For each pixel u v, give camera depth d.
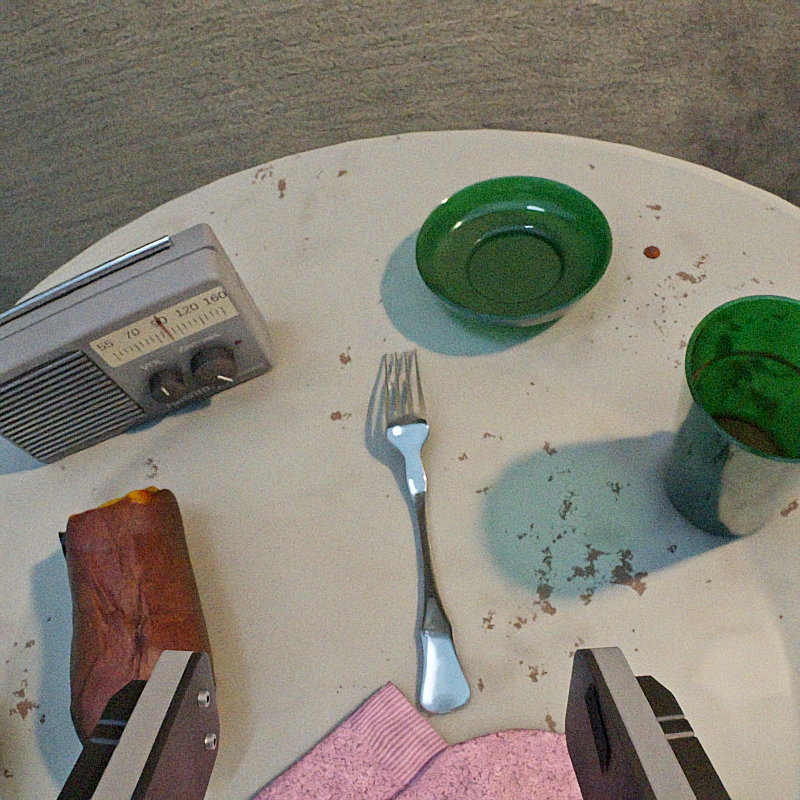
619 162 0.423
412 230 0.423
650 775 0.077
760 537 0.287
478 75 0.601
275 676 0.296
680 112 0.626
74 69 0.579
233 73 0.596
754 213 0.382
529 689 0.274
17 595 0.340
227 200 0.474
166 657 0.101
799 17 0.522
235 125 0.649
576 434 0.331
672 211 0.394
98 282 0.318
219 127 0.650
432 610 0.295
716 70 0.581
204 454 0.365
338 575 0.316
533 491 0.320
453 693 0.275
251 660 0.302
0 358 0.307
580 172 0.424
